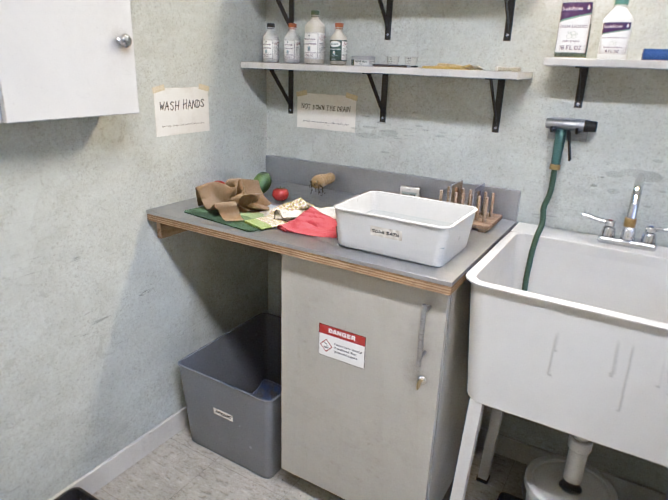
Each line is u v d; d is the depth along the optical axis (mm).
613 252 1481
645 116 1475
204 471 1859
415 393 1397
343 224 1397
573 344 1153
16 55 1145
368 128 1929
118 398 1774
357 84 1906
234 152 2028
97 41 1300
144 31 1582
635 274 1465
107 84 1346
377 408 1478
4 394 1429
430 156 1833
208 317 2086
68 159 1456
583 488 1499
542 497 1457
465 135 1751
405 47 1779
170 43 1672
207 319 2084
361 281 1394
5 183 1324
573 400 1195
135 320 1771
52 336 1519
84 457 1700
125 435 1833
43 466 1577
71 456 1656
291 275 1515
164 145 1732
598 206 1597
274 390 2255
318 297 1484
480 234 1574
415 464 1459
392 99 1851
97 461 1749
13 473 1497
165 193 1775
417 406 1405
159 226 1755
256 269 2295
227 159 2002
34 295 1448
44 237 1440
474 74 1502
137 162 1654
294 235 1509
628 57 1459
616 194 1564
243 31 1941
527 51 1588
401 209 1549
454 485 1444
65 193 1468
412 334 1354
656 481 1720
